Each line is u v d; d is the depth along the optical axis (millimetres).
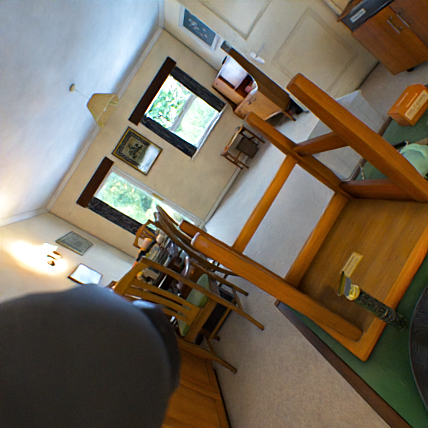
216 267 2664
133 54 4332
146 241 3494
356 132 483
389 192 614
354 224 703
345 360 545
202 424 1545
